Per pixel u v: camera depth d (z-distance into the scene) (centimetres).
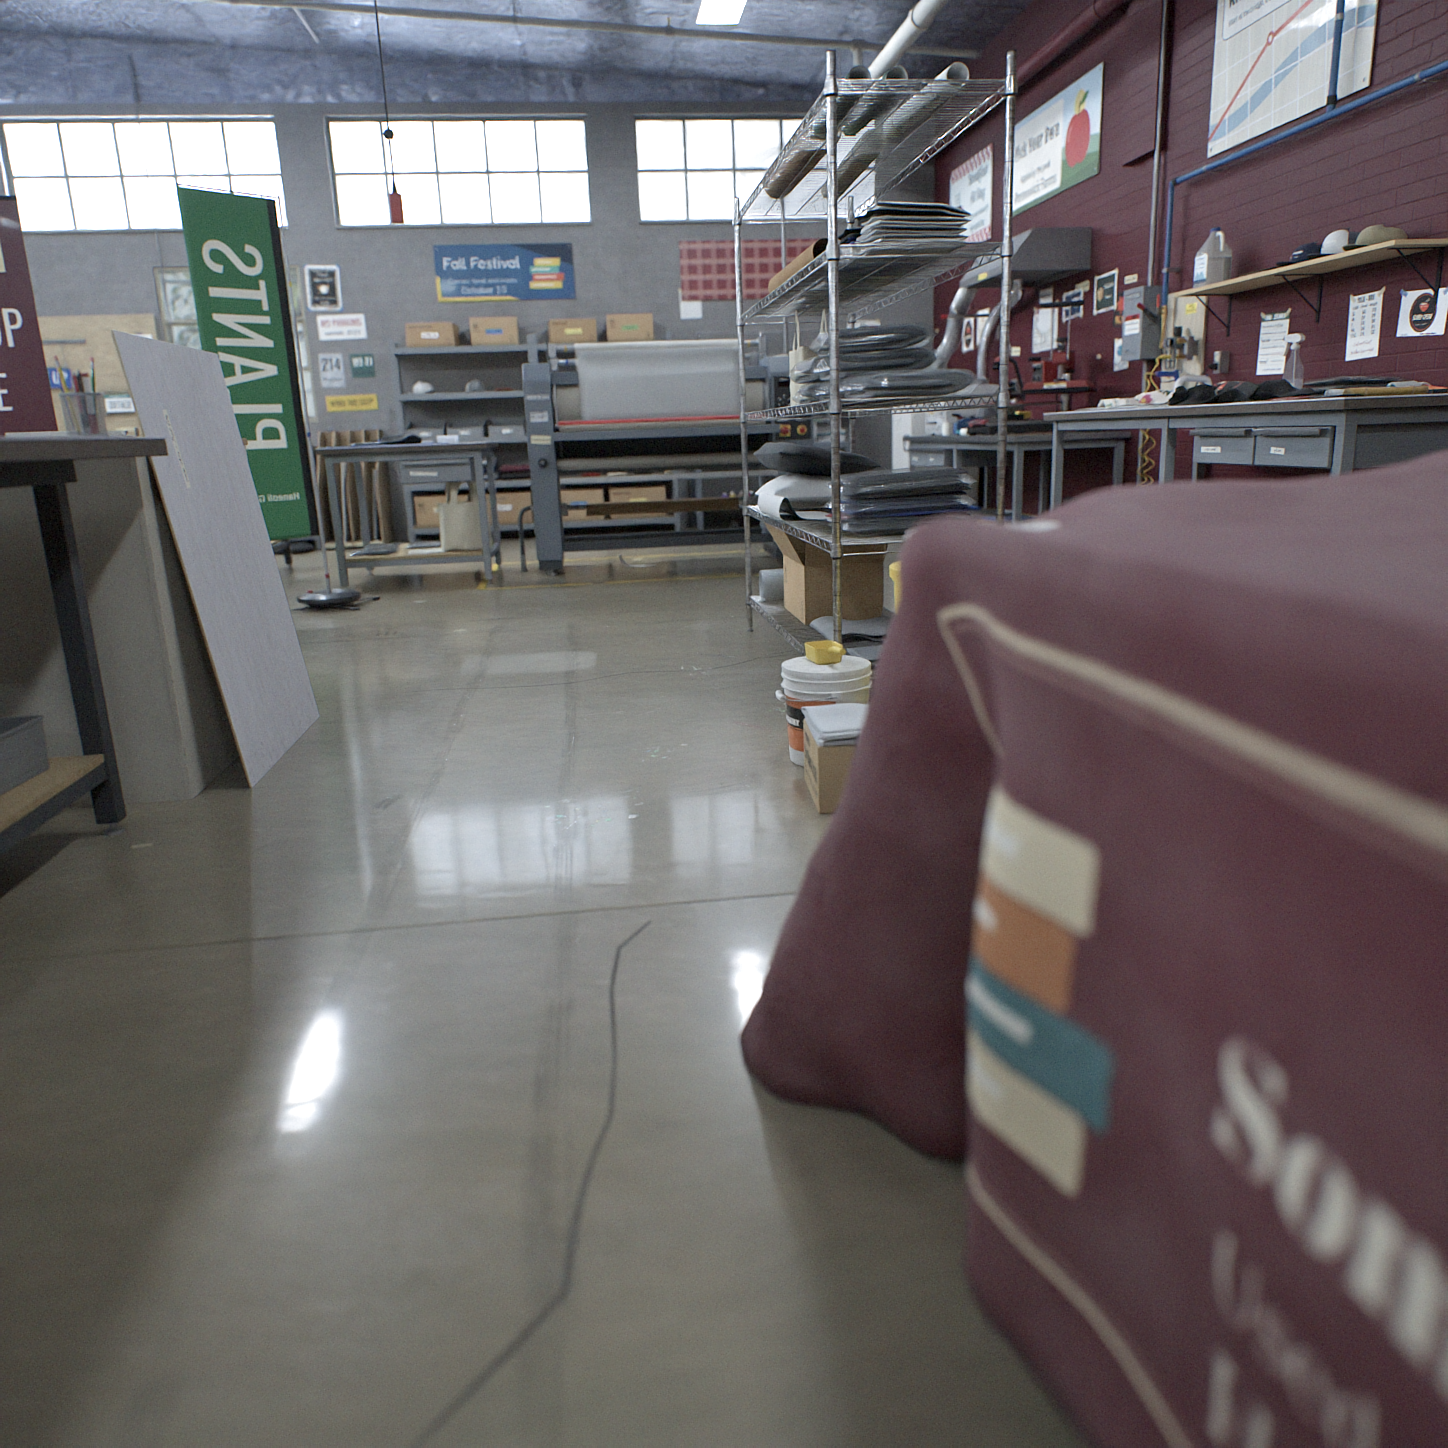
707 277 996.7
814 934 141.5
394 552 704.2
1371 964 54.7
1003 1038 95.6
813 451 434.3
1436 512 120.7
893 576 271.0
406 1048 163.2
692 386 711.9
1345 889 55.7
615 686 394.5
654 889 217.0
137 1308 115.5
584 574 721.1
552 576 716.9
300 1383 105.4
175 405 291.7
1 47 888.8
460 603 612.2
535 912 208.5
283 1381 105.7
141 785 282.0
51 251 926.9
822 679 281.8
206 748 296.5
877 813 131.5
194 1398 104.2
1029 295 811.0
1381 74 449.7
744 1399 101.9
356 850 244.0
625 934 197.9
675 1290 115.2
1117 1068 83.5
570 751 314.8
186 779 282.8
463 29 854.1
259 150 938.6
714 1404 101.5
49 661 271.7
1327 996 58.7
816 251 347.1
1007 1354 105.7
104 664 273.6
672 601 590.2
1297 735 56.3
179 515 279.1
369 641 504.0
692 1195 129.4
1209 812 68.0
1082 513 134.9
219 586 297.4
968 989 129.3
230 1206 130.5
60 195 928.1
